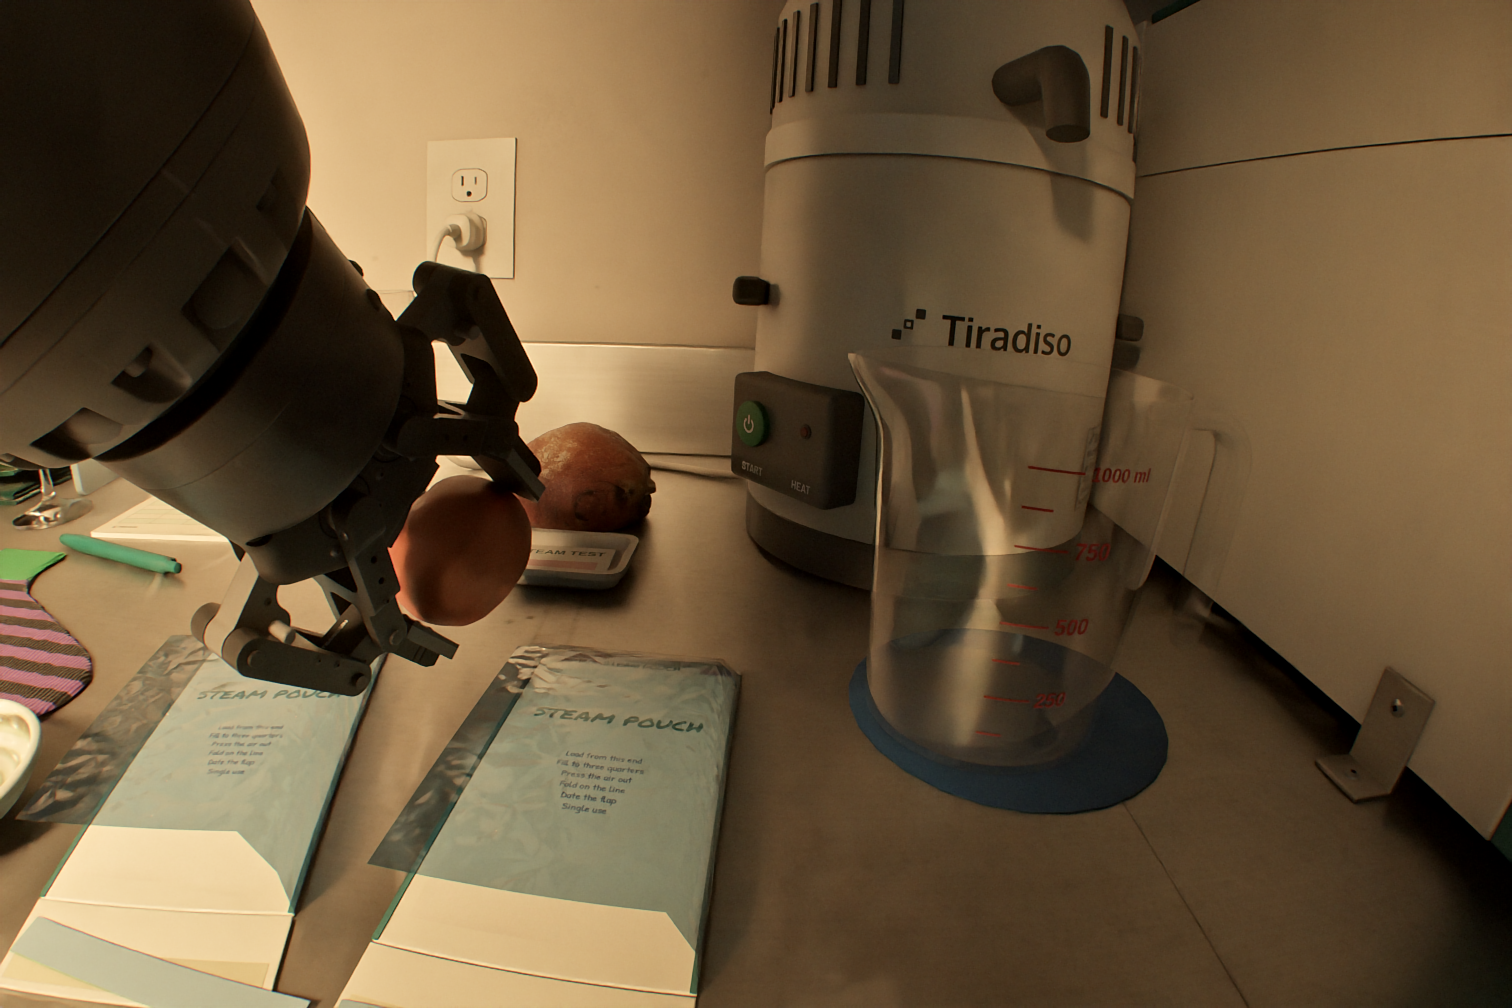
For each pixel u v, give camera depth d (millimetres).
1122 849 225
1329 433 295
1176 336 431
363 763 243
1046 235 340
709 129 590
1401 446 249
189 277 92
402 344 172
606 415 658
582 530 464
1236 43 337
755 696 310
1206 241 391
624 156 595
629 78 572
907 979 178
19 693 232
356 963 164
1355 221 268
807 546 425
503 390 249
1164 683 330
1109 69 323
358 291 152
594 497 459
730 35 562
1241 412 365
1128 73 338
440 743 260
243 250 103
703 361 644
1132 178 367
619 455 475
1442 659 222
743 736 282
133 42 67
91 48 61
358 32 540
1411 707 233
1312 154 291
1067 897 205
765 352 434
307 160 117
